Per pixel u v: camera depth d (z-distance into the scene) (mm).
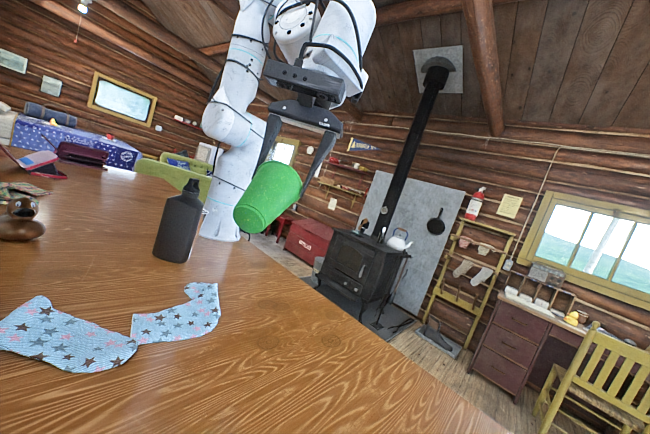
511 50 2160
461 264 2609
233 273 614
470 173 2844
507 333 2051
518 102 2485
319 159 411
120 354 295
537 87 2282
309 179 410
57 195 724
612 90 2001
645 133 2102
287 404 315
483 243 2552
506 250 2511
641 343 1953
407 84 3041
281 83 377
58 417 225
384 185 3428
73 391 249
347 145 3994
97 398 251
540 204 2411
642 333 1963
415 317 3034
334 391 360
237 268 649
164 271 519
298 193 409
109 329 335
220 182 789
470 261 2566
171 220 554
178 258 568
